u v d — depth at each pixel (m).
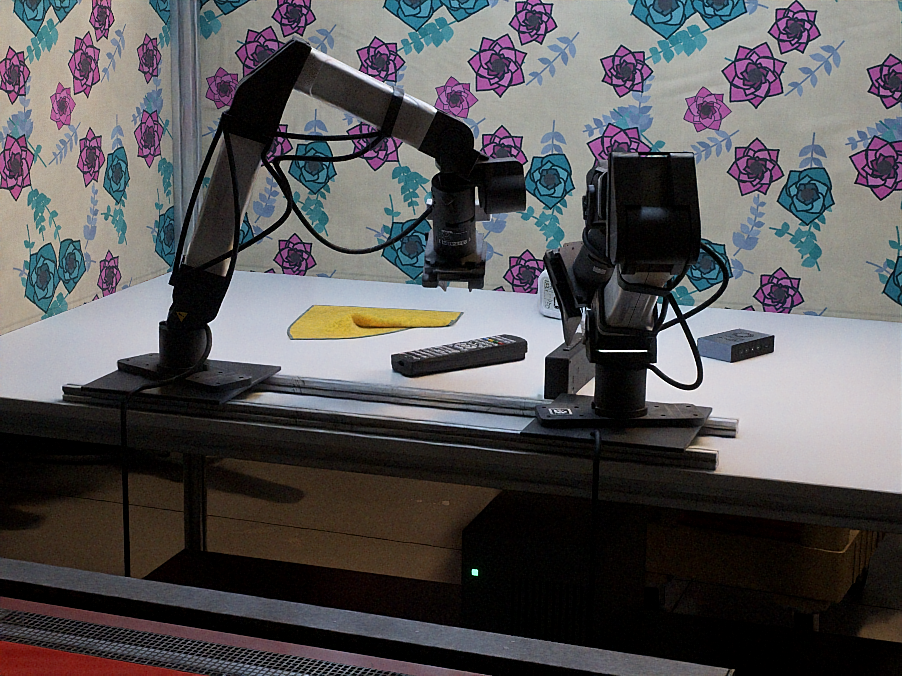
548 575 2.469
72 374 2.417
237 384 2.250
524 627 2.497
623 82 2.896
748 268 2.896
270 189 3.135
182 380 2.259
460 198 2.266
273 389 2.344
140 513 4.199
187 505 3.276
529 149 2.970
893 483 1.985
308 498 4.332
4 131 2.609
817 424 2.224
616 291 2.000
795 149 2.832
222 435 2.215
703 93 2.859
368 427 2.152
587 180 2.228
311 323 2.748
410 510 4.253
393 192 3.063
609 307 2.048
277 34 3.069
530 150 2.970
